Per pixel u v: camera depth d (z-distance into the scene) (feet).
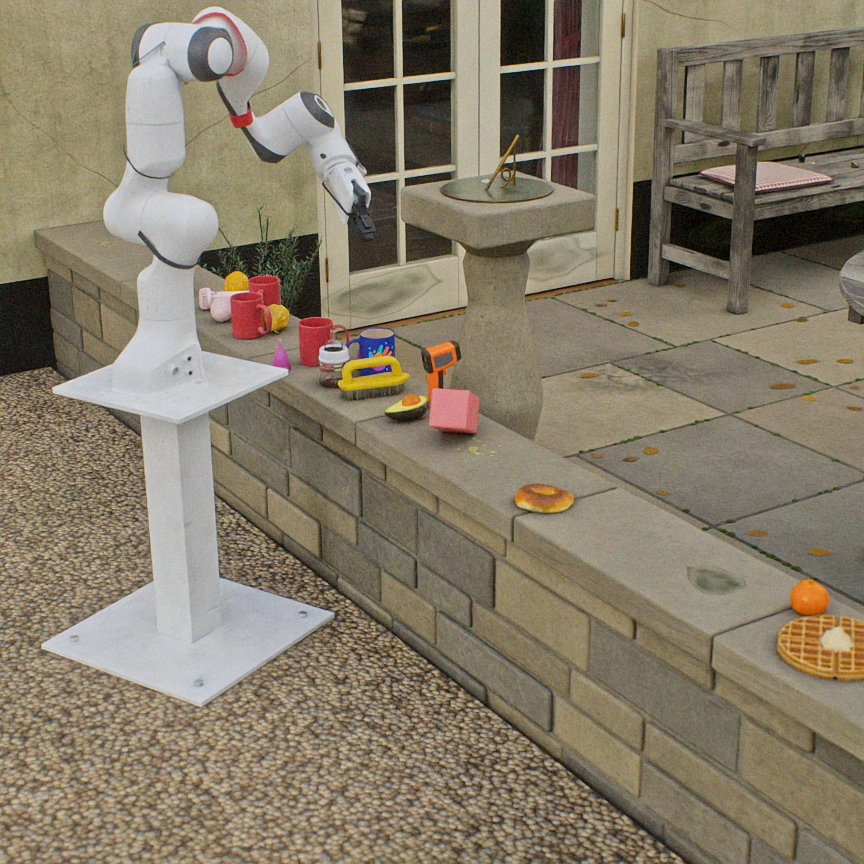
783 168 20.046
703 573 8.852
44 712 10.417
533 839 9.075
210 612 11.278
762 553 13.237
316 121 11.098
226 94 10.699
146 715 10.368
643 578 8.803
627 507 9.697
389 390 11.562
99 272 14.903
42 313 16.691
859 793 7.636
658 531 9.371
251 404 12.793
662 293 20.331
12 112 15.884
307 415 11.726
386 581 11.387
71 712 10.413
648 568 8.918
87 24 16.020
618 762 9.336
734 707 8.338
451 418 10.491
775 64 20.652
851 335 18.638
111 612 11.622
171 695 10.576
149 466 10.847
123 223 10.241
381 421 11.110
